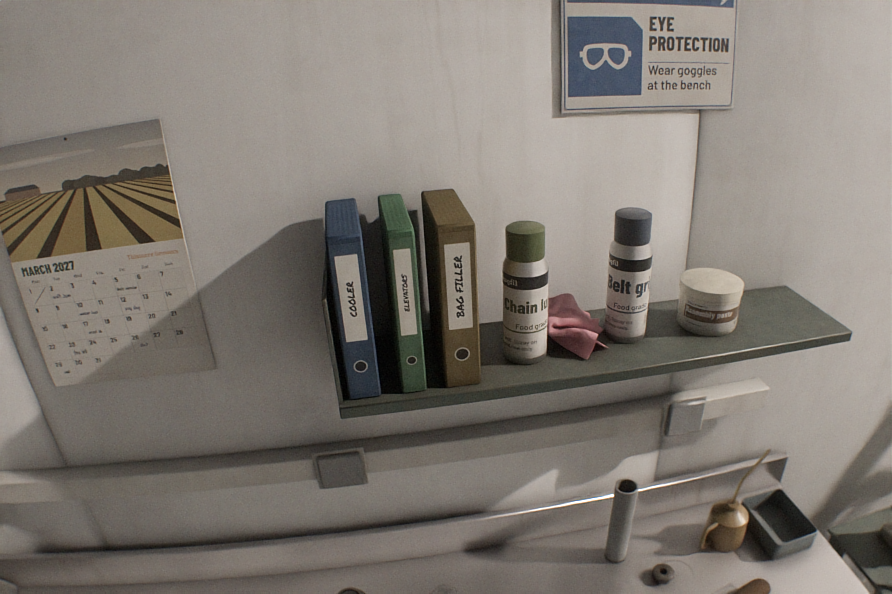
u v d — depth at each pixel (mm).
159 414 1006
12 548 1095
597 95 879
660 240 1007
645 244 865
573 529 1236
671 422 1109
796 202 1016
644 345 921
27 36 715
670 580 1083
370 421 1076
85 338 920
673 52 864
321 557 1164
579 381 858
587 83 869
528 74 856
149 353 949
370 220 917
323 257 931
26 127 768
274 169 861
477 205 932
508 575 1148
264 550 1135
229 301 938
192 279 908
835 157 988
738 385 1157
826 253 1075
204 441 1044
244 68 792
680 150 941
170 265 892
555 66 856
